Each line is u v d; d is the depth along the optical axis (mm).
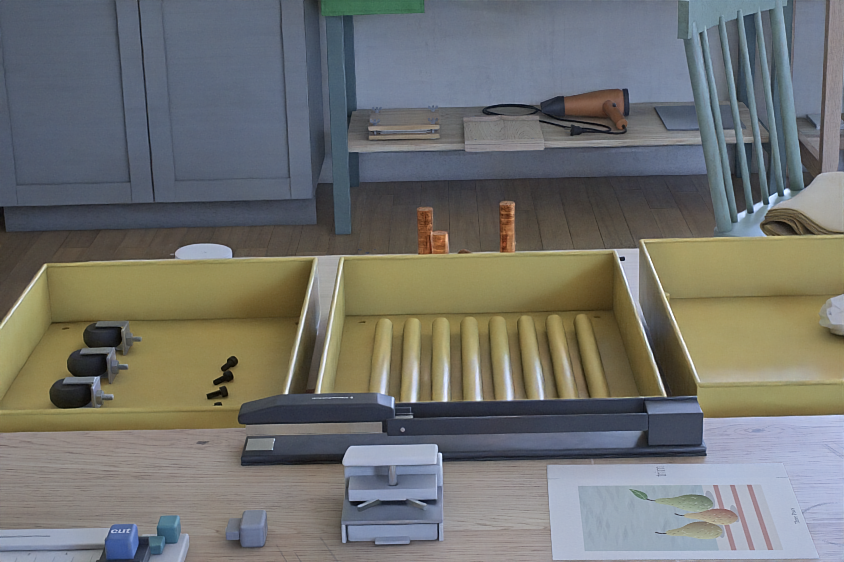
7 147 4621
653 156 5155
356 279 1807
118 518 1188
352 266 1803
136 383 1647
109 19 4513
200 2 4495
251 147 4622
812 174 4613
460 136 4705
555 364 1625
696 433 1260
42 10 4506
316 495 1215
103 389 1634
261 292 1813
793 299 1797
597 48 5059
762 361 1624
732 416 1403
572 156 5158
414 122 4697
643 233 4583
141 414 1408
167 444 1311
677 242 1790
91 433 1336
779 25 3222
